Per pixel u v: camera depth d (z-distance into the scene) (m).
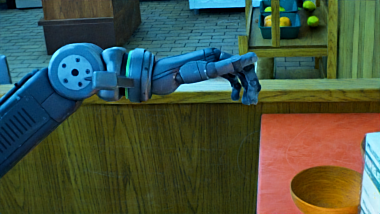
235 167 1.233
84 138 1.252
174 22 5.276
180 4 5.935
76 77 0.637
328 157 0.979
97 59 0.636
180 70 0.643
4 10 6.368
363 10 1.868
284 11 2.980
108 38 4.485
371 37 1.725
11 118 0.651
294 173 0.939
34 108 0.650
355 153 0.984
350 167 0.942
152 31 5.044
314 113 1.151
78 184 1.308
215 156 1.227
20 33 5.346
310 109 1.151
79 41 4.529
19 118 0.651
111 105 1.208
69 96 0.641
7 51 4.820
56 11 4.476
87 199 1.323
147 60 0.647
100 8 4.418
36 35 5.228
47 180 1.316
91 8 4.428
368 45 1.785
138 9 5.238
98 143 1.253
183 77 0.642
